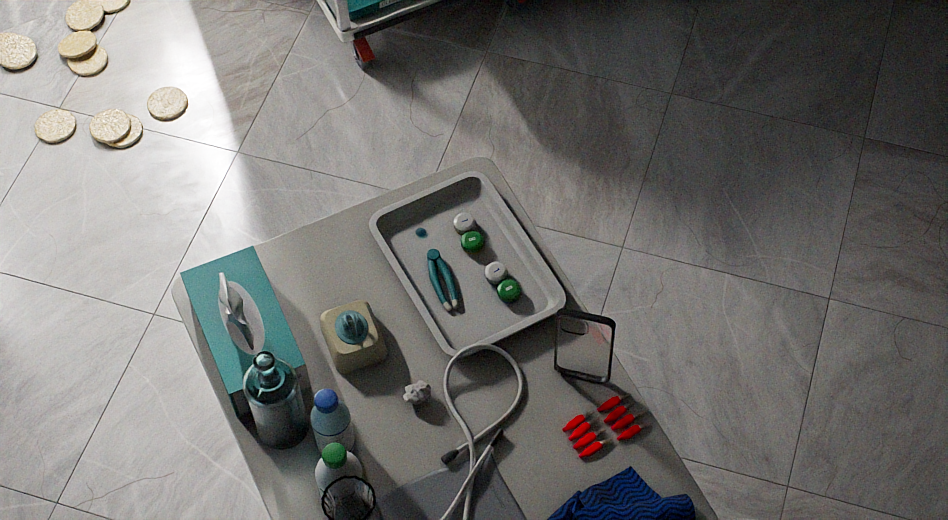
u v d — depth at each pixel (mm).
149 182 3272
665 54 3450
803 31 3481
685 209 3200
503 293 2158
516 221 2229
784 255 3127
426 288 2189
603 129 3329
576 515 1959
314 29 3516
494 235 2240
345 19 3282
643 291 3084
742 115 3342
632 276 3106
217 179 3272
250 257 2146
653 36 3482
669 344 3012
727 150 3287
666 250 3141
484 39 3487
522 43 3478
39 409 2959
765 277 3097
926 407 2918
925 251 3126
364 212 2274
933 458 2855
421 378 2108
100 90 3424
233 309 2044
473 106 3374
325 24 3524
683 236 3160
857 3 3527
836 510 2800
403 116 3361
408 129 3340
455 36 3495
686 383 2960
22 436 2926
